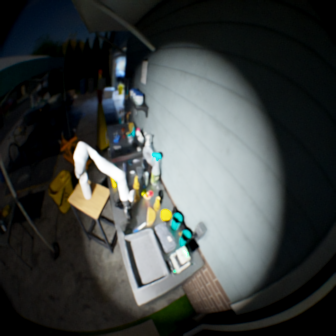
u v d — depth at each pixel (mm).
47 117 2968
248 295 482
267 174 414
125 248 796
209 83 623
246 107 459
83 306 841
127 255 765
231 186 604
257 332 640
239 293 555
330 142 128
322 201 169
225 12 376
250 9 261
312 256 165
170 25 793
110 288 1156
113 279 1252
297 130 262
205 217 828
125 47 2383
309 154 229
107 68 8272
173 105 982
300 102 229
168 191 1294
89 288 1047
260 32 280
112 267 1359
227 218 648
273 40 244
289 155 311
